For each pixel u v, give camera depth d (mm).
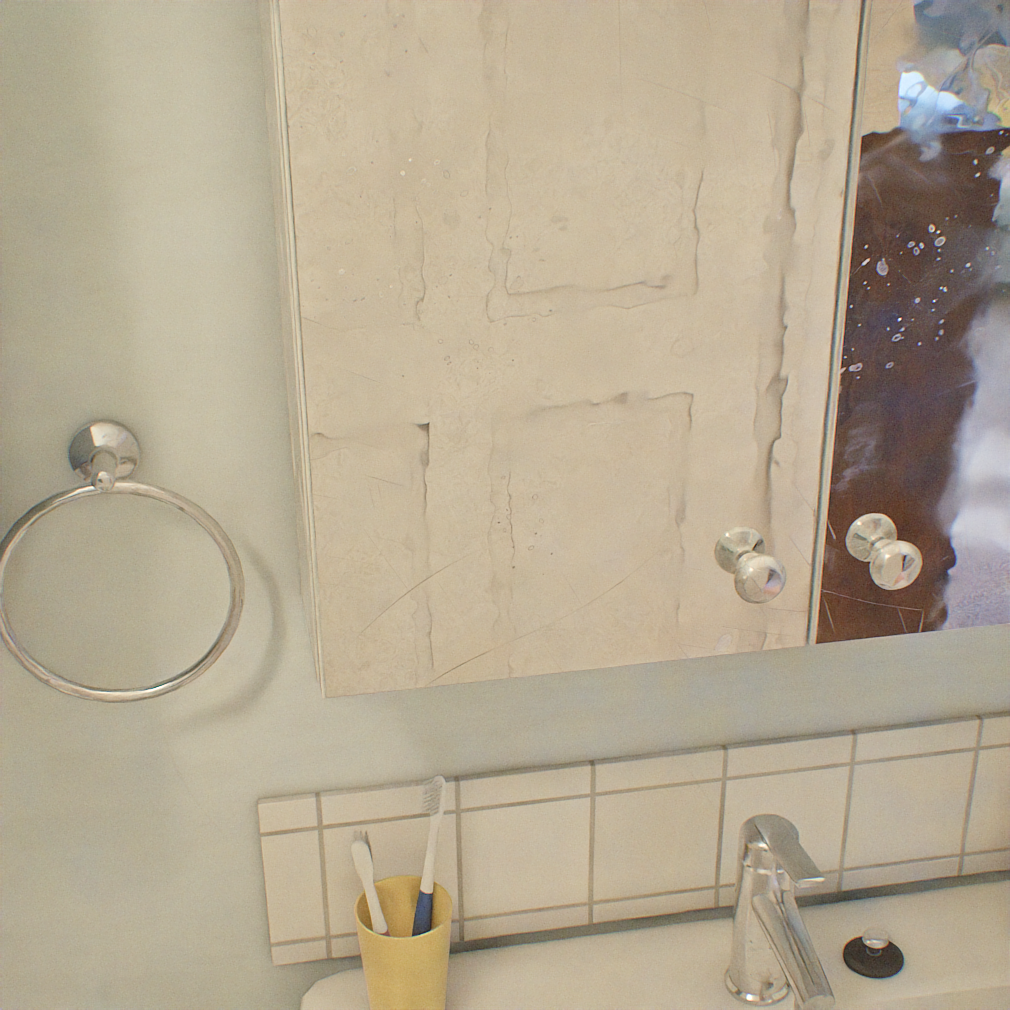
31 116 1025
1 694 1202
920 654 1331
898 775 1374
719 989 1319
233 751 1259
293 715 1254
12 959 1310
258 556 1189
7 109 1021
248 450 1150
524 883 1356
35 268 1068
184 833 1285
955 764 1379
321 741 1269
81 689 1158
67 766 1239
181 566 1181
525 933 1390
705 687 1309
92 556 1166
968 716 1367
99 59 1017
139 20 1011
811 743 1343
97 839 1273
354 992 1323
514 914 1369
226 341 1112
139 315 1094
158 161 1051
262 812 1279
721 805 1355
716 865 1383
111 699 1164
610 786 1327
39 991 1329
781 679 1318
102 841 1275
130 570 1176
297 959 1350
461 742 1292
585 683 1287
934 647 1331
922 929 1378
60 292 1078
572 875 1361
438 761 1296
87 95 1025
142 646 1205
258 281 1097
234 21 1021
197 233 1076
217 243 1081
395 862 1323
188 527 1169
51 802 1251
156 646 1207
